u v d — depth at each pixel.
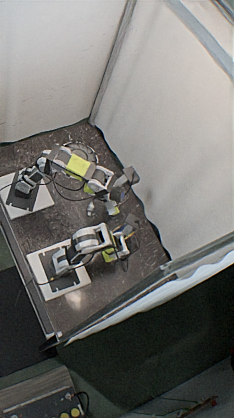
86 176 1.433
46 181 1.873
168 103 1.402
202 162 1.316
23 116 1.802
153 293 0.698
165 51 1.306
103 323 1.017
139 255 1.730
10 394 1.859
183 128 1.357
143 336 2.278
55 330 1.585
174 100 1.356
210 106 1.189
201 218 1.420
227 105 1.110
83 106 1.918
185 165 1.413
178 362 2.209
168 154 1.505
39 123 1.914
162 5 1.219
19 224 1.778
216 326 2.302
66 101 1.818
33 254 1.705
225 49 1.028
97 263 1.710
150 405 1.997
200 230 1.458
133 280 1.680
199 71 1.172
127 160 1.864
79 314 1.615
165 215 1.684
